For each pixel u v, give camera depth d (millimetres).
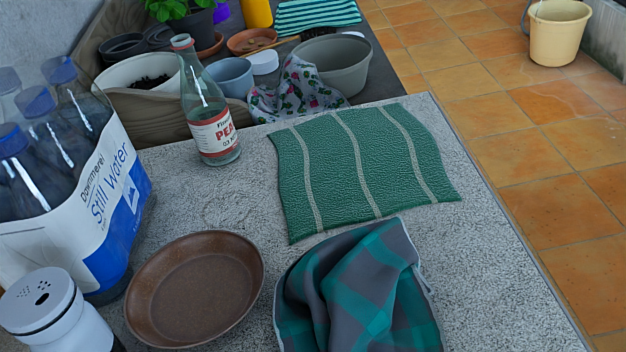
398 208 554
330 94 817
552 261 1531
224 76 850
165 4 942
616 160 1836
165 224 600
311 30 1086
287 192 605
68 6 940
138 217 568
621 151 1870
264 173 648
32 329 363
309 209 577
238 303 485
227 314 477
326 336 413
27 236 434
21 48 747
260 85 895
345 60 904
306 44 887
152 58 884
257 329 464
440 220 536
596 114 2073
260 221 578
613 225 1602
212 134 638
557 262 1525
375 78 877
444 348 416
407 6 3275
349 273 429
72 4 958
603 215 1641
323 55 904
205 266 530
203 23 1018
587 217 1646
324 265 468
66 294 378
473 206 544
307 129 708
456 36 2826
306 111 823
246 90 801
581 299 1414
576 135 1984
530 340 413
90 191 473
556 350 403
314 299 419
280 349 417
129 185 563
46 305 372
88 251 466
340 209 568
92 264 474
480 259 487
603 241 1559
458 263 487
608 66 2284
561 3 2408
